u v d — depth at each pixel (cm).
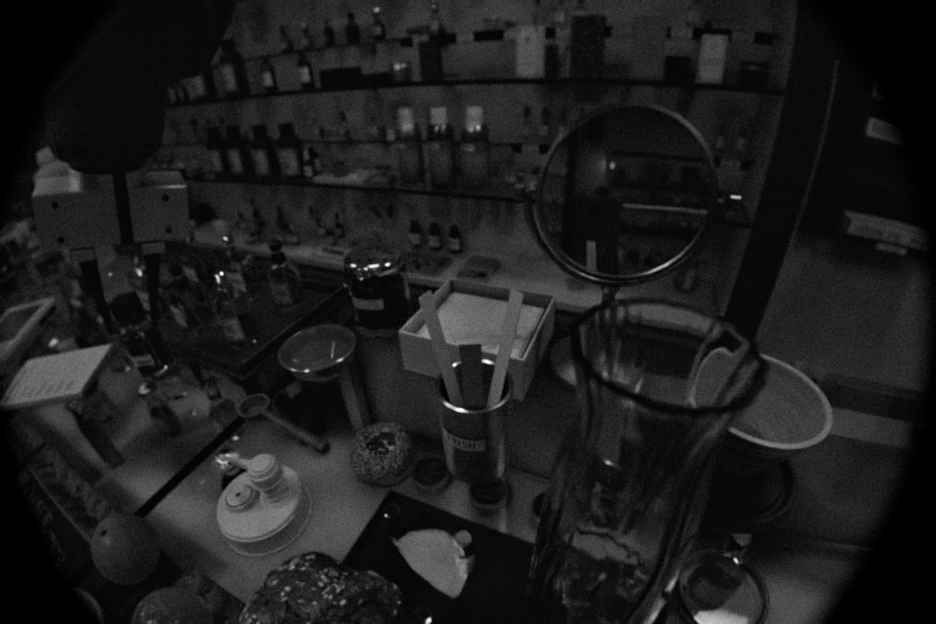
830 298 115.0
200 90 145.2
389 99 140.5
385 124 146.2
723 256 120.5
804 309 120.1
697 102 104.9
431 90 133.1
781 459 23.9
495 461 31.6
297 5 134.4
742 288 100.5
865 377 121.0
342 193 170.4
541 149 117.1
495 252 154.7
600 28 87.2
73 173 30.3
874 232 92.3
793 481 28.0
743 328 105.5
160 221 36.6
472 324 45.2
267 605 22.4
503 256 151.4
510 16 112.2
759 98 97.9
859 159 92.8
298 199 182.2
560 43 111.0
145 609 20.0
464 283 51.0
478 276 135.7
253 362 45.3
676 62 94.5
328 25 126.6
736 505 27.0
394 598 24.6
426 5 119.2
